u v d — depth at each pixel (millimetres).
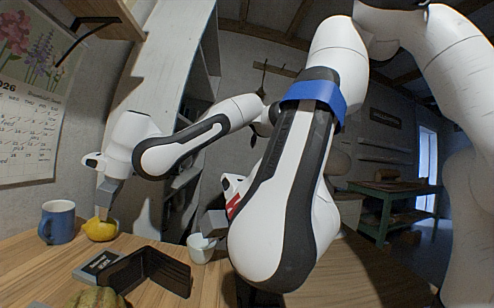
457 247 100
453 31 112
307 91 146
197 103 1404
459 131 2104
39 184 205
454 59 117
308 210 111
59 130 262
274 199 120
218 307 199
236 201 243
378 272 298
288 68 1725
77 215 323
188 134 317
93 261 184
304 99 151
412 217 1328
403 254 1196
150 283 209
